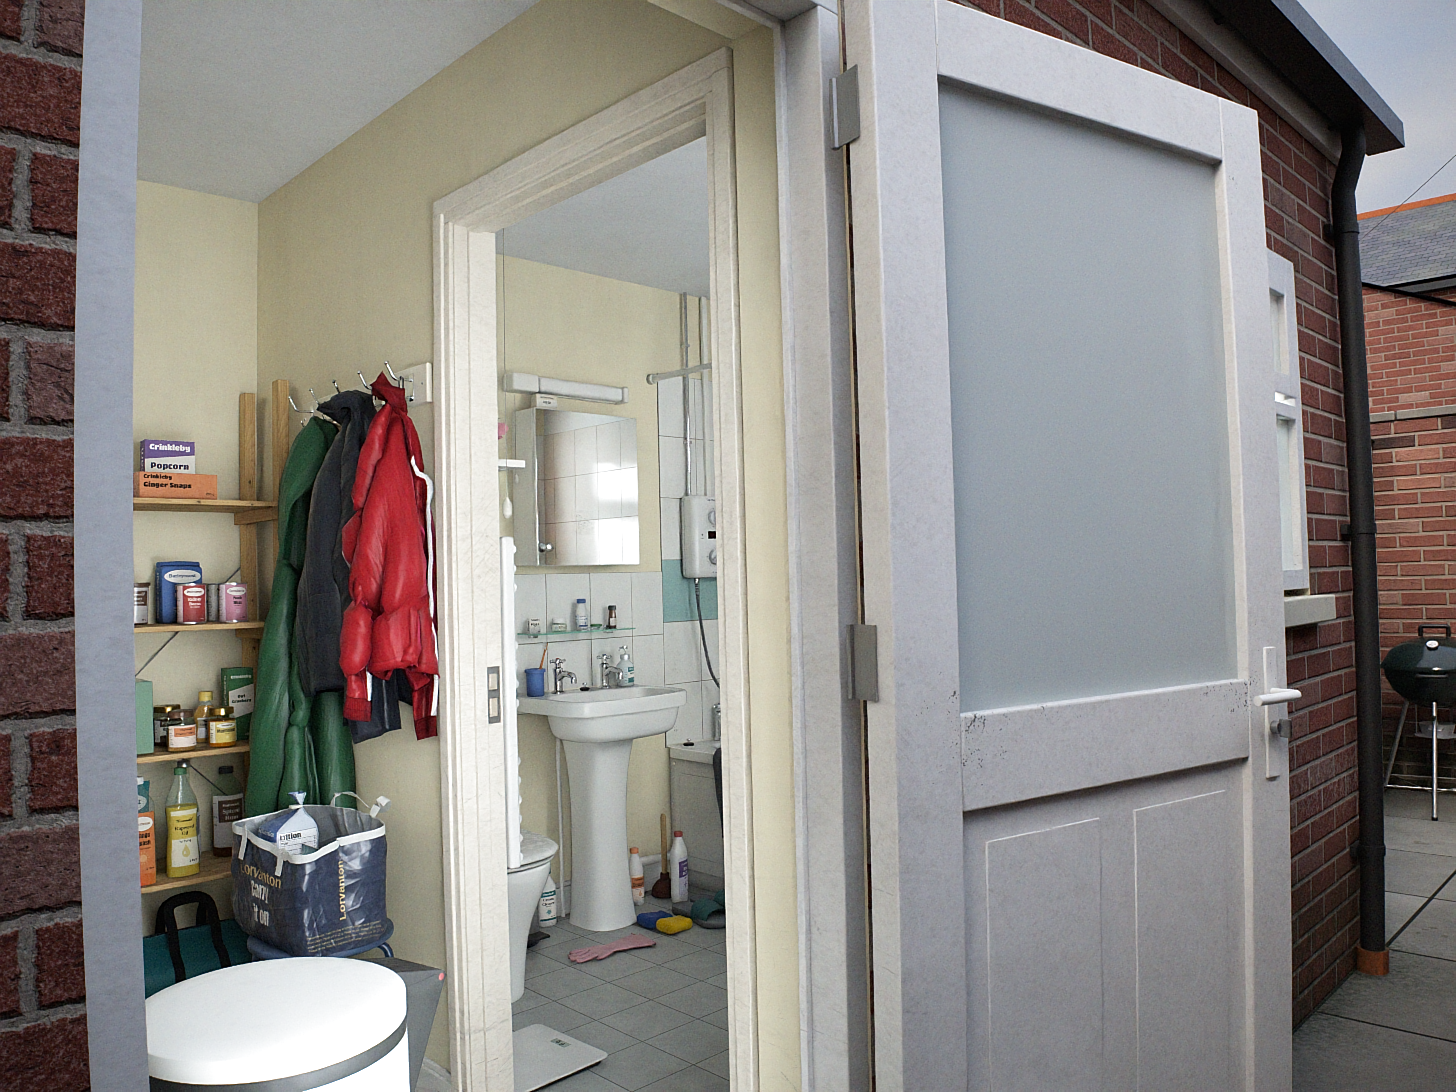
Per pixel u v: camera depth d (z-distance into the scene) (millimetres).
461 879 2307
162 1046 1199
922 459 1409
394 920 2548
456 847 2315
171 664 2988
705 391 4469
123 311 848
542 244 3719
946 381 1436
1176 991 1651
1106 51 2122
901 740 1372
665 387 4337
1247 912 1748
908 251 1412
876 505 1399
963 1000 1410
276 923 2213
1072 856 1541
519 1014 2972
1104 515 1614
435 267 2377
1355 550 3077
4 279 784
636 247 3786
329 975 1411
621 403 4124
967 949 1437
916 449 1404
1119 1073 1584
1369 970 3016
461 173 2336
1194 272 1754
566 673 3775
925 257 1427
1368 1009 2775
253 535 3108
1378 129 3101
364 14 2148
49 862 790
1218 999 1704
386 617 2250
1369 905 3031
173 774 2978
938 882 1395
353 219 2724
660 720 3718
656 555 4278
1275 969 1766
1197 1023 1675
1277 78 2797
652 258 3924
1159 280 1706
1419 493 5390
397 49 2302
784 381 1515
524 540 3763
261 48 2265
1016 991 1476
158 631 2680
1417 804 5100
